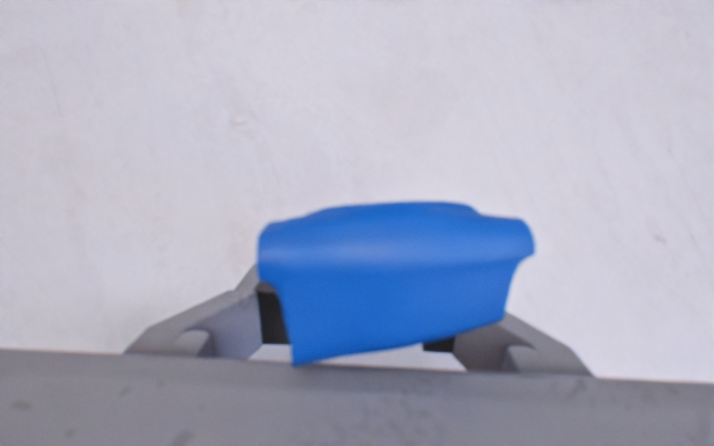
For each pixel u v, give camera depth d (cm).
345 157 16.3
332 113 16.6
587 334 16.3
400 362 15.0
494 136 17.5
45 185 14.3
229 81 16.2
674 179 18.5
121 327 13.8
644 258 17.5
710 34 20.7
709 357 17.0
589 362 16.1
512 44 18.7
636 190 18.1
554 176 17.6
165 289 14.3
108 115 15.2
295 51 16.9
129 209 14.6
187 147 15.4
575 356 6.0
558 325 16.2
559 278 16.7
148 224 14.6
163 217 14.7
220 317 7.1
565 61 18.9
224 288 14.6
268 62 16.6
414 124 17.1
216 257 14.7
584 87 18.8
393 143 16.7
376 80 17.2
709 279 17.7
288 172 15.8
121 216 14.5
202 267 14.6
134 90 15.5
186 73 16.0
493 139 17.5
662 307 17.1
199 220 14.9
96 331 13.7
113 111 15.2
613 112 18.8
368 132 16.7
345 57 17.2
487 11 18.8
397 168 16.5
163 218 14.7
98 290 13.9
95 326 13.7
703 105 19.7
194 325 6.5
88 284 13.9
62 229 14.1
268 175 15.6
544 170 17.6
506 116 17.8
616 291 16.9
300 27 17.2
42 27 15.5
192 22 16.4
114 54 15.7
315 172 16.0
